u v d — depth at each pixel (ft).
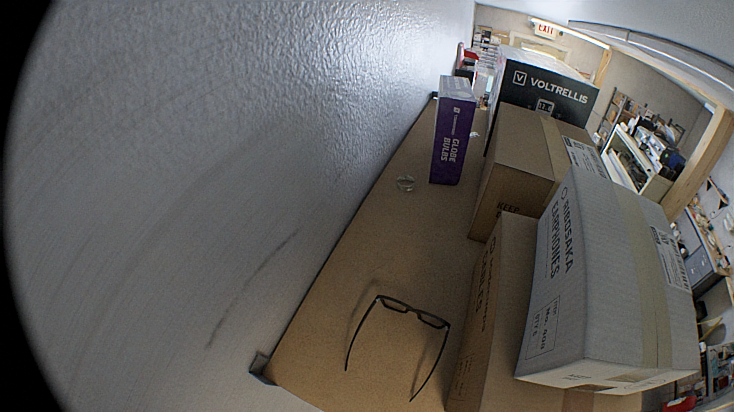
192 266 0.588
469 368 0.839
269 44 0.676
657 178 3.840
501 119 1.676
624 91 8.473
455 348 1.184
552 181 1.171
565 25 7.278
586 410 0.450
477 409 0.556
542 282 0.766
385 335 1.241
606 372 0.341
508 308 0.803
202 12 0.377
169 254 0.494
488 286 1.029
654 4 0.717
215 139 0.605
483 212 1.526
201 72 0.471
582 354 0.345
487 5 8.732
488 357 0.689
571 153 1.392
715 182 4.941
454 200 2.050
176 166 0.485
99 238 0.253
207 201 0.628
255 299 0.946
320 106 1.123
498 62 2.547
